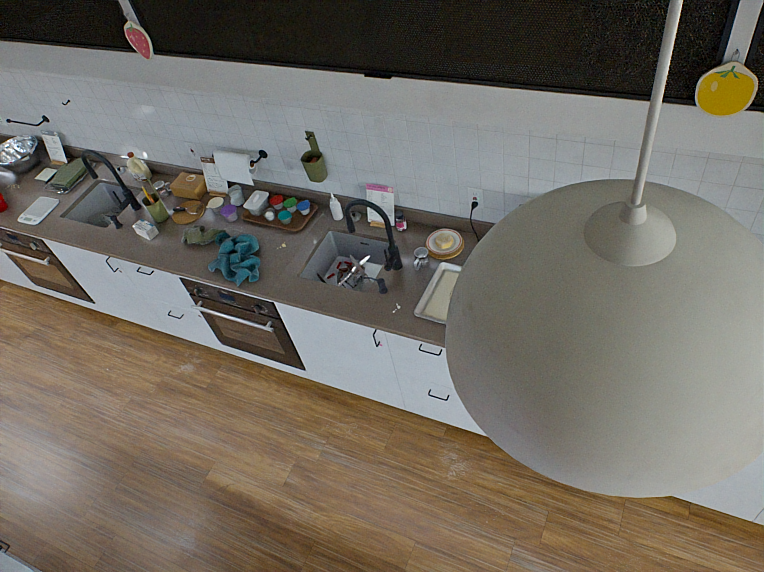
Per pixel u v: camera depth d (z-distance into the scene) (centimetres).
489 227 286.1
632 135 148.9
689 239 59.6
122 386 383.9
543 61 142.2
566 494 295.9
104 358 401.6
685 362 55.1
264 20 167.1
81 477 346.1
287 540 303.6
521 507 295.4
